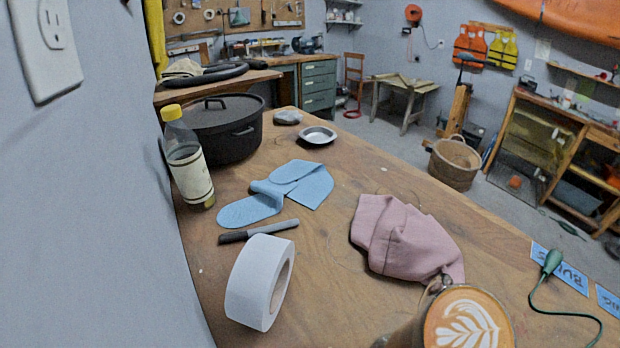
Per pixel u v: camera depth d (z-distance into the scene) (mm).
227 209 368
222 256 284
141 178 217
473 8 1388
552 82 906
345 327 182
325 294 224
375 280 229
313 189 401
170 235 252
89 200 86
